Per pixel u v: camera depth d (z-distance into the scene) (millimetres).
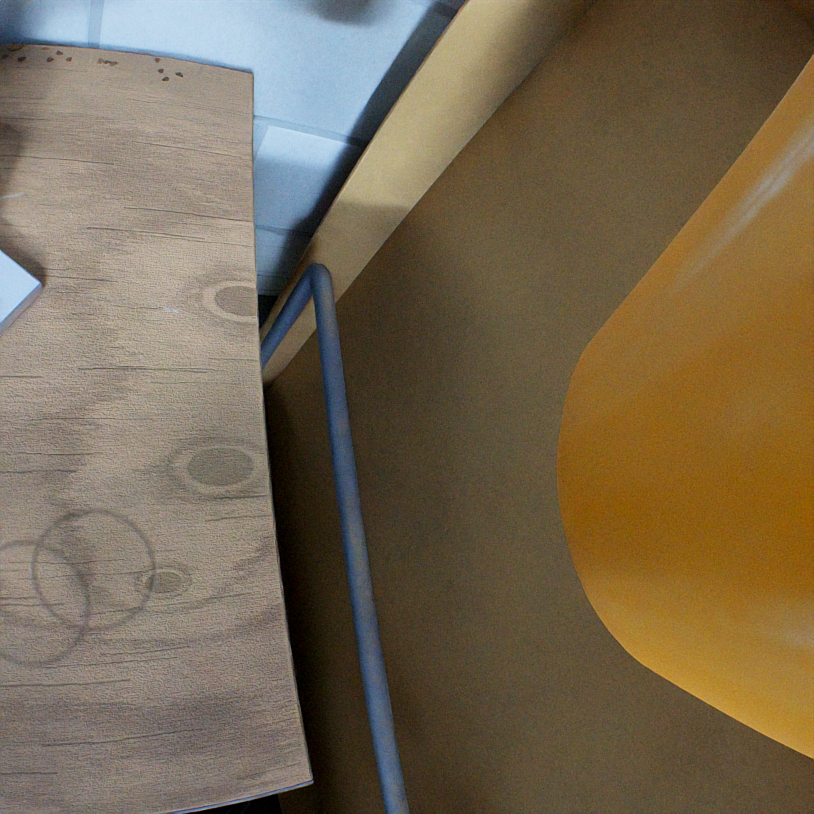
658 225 311
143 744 222
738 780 225
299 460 1006
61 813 181
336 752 856
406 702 615
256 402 327
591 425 73
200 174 361
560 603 390
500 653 454
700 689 56
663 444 52
